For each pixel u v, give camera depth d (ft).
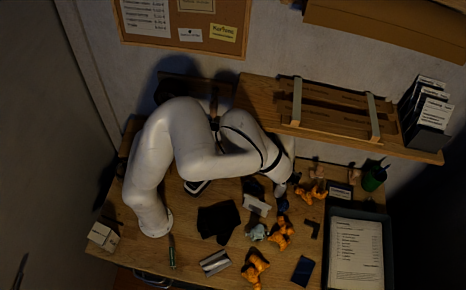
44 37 2.468
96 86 3.412
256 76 2.869
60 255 3.271
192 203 3.416
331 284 2.906
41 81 2.569
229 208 3.331
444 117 2.289
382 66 2.477
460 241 3.132
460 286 2.879
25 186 2.531
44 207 2.887
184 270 2.959
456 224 3.300
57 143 3.028
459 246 3.125
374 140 2.435
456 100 2.545
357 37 2.303
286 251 3.140
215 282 2.907
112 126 4.096
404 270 4.290
